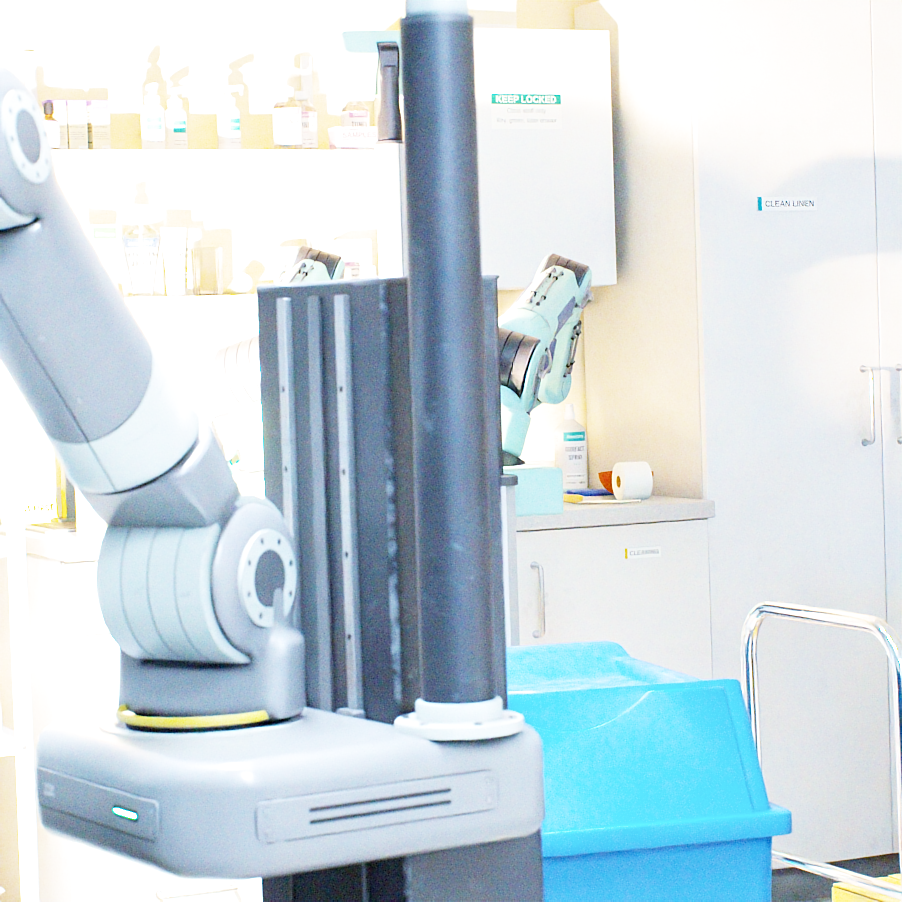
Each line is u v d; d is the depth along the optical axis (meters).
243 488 4.444
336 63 4.420
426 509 1.802
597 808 2.959
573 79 5.727
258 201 5.700
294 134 5.518
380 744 1.770
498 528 1.914
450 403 1.792
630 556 5.428
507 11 5.734
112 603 1.855
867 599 5.727
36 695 5.125
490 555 1.816
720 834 2.987
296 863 1.725
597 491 5.755
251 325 4.509
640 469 5.554
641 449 5.799
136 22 5.575
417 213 1.793
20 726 5.003
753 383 5.593
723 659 5.576
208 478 1.808
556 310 4.750
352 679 1.908
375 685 1.892
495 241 5.655
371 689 1.897
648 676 3.273
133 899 4.991
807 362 5.649
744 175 5.573
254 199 5.696
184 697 1.888
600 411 5.966
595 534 5.394
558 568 5.360
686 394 5.607
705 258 5.537
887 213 5.728
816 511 5.667
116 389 1.737
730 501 5.575
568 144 5.725
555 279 4.836
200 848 1.710
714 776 3.003
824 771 5.689
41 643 5.076
